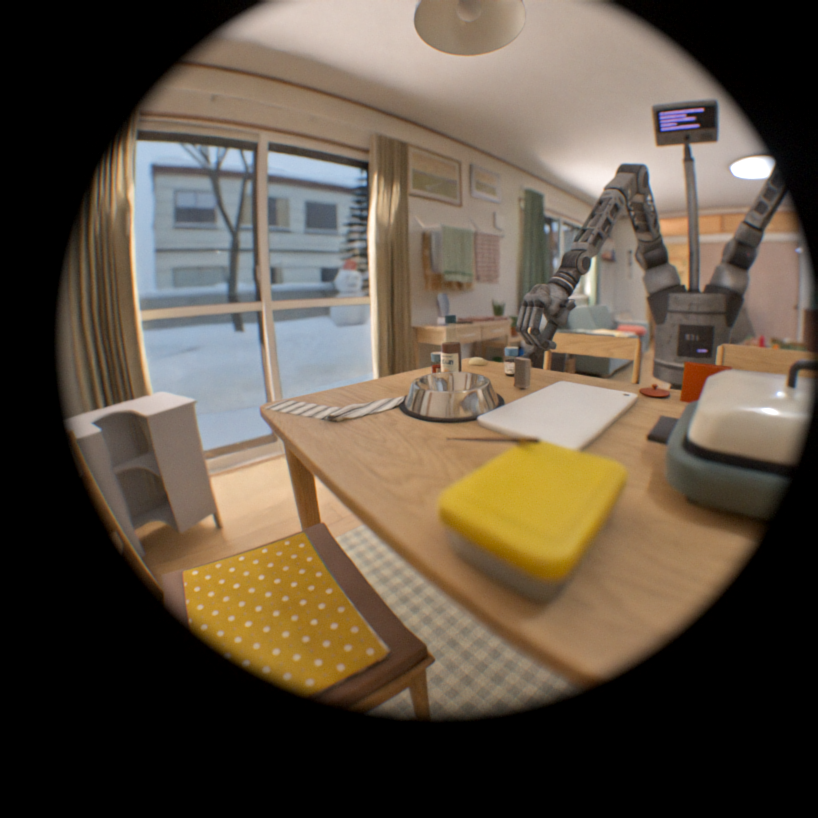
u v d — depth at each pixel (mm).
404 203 2245
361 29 1334
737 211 4074
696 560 240
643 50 1365
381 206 2136
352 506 393
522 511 270
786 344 2361
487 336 2576
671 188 3731
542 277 3675
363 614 460
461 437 570
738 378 379
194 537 1124
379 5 1175
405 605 895
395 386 913
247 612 429
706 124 1080
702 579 216
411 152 2402
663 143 1263
